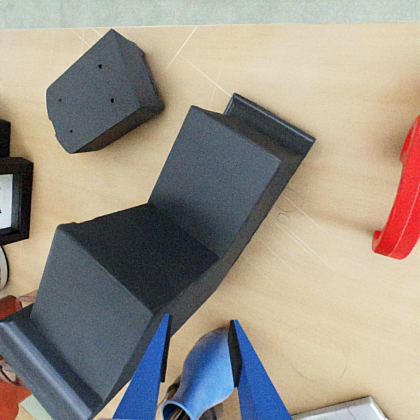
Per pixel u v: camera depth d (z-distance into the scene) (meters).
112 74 0.336
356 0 0.836
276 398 0.109
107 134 0.371
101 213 0.469
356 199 0.294
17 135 0.537
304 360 0.352
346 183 0.295
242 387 0.124
